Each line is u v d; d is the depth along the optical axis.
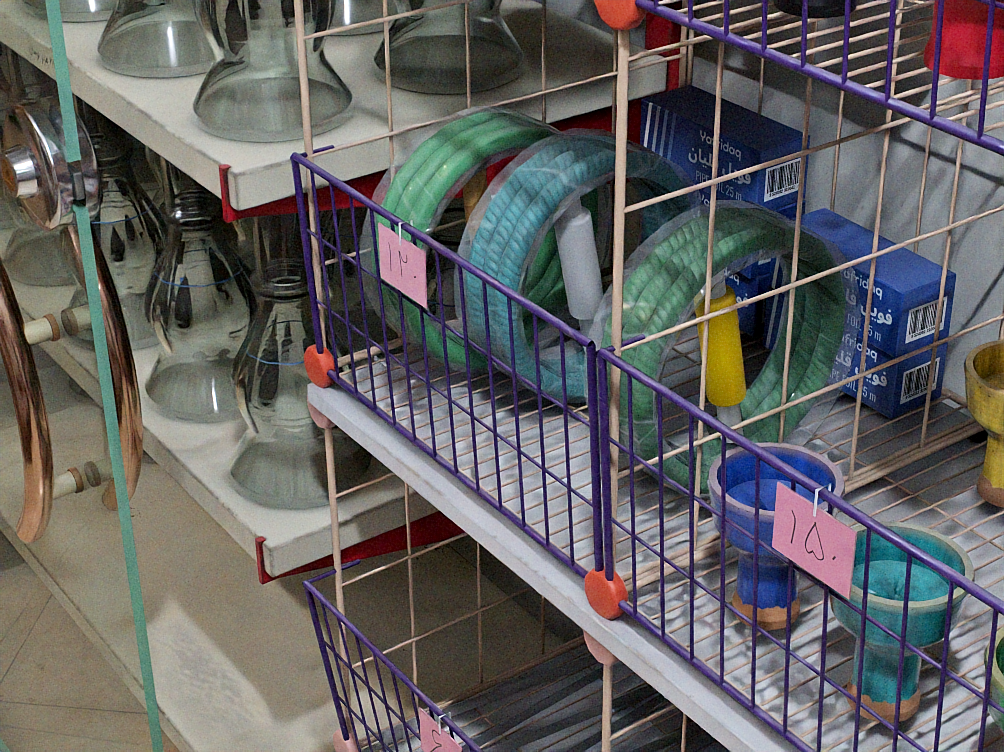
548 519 1.189
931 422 1.266
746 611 1.061
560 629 1.955
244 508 1.480
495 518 1.191
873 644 0.949
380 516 1.487
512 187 1.216
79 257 1.464
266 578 1.457
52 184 1.310
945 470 1.237
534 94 1.355
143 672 1.550
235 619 1.948
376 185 1.359
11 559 2.507
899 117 1.301
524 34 1.518
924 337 1.244
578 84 1.376
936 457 1.251
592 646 1.118
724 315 1.137
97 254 1.466
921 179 1.301
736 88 1.441
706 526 1.181
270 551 1.432
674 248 1.104
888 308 1.227
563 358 1.033
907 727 1.007
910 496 1.182
